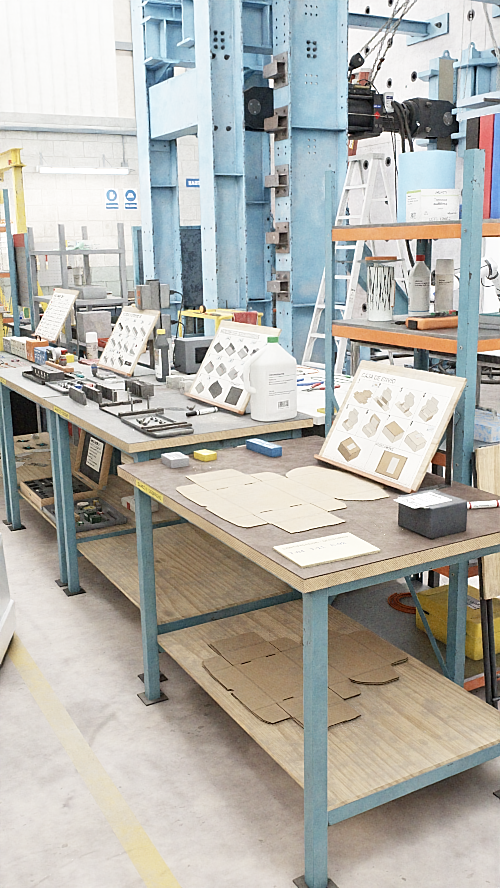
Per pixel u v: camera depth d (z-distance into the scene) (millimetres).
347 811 1959
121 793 2328
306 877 1970
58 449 3552
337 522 2055
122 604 3554
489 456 2409
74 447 5436
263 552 1877
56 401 3435
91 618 3427
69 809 2267
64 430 3516
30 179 10742
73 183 11012
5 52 15015
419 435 2306
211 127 7657
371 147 11774
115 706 2768
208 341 4132
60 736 2606
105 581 3801
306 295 8633
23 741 2584
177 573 3316
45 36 15286
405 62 10951
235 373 3185
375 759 2100
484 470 2403
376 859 2057
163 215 9311
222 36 7681
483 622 2463
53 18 15294
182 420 3006
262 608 2981
